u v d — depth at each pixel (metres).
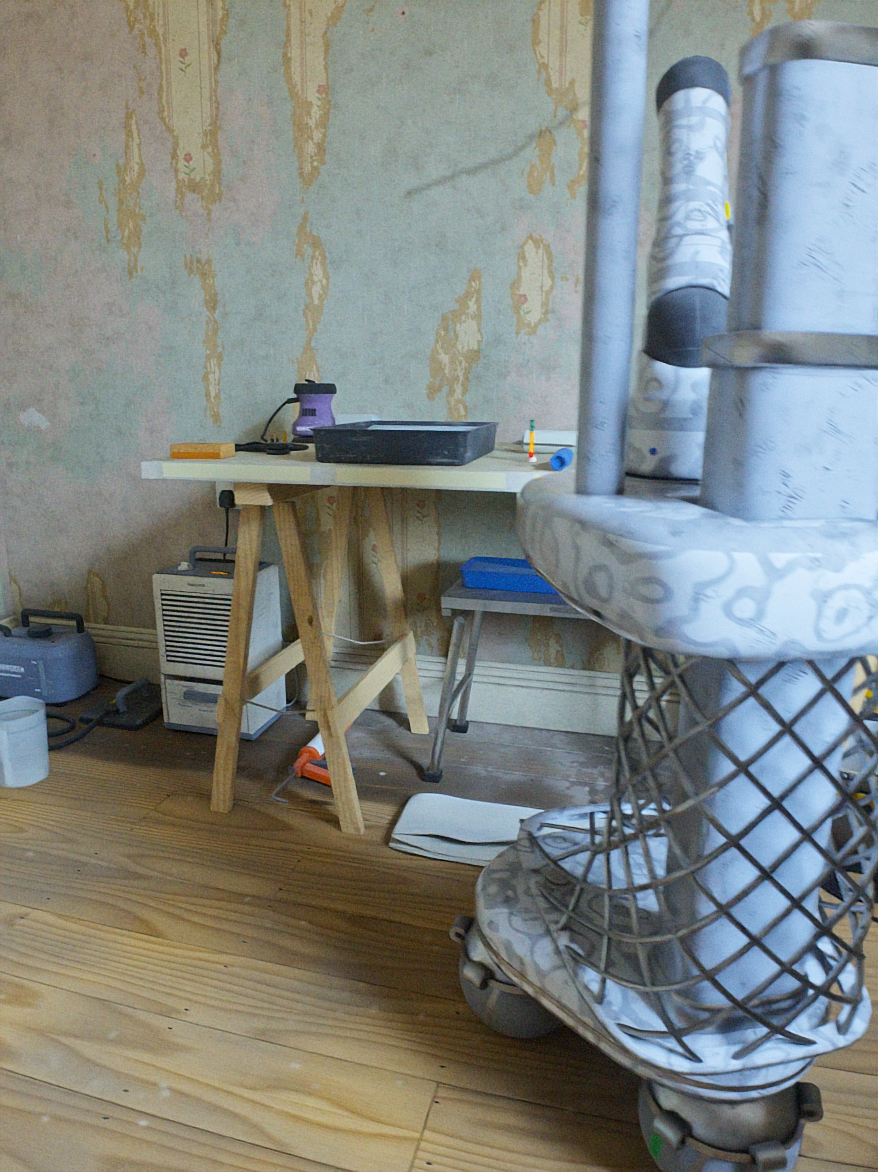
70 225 2.197
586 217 0.743
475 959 1.088
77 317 2.262
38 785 1.844
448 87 1.853
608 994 0.876
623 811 1.270
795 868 0.782
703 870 0.780
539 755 2.026
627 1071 1.069
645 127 1.766
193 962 1.276
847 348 0.643
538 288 1.916
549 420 1.987
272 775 1.912
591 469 0.786
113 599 2.470
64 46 2.072
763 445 0.668
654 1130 0.833
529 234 1.890
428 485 1.349
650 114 1.757
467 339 1.990
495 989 1.059
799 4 1.626
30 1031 1.122
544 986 0.932
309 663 1.588
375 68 1.884
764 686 0.673
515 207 1.883
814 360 0.641
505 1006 1.053
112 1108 1.000
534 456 1.589
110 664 2.509
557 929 0.969
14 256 2.268
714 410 0.710
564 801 1.799
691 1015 0.813
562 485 0.870
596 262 0.739
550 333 1.935
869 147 0.626
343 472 1.382
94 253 2.199
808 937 0.821
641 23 0.685
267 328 2.120
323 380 2.115
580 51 1.761
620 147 0.707
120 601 2.465
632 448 0.921
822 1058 1.083
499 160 1.865
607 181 0.716
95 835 1.640
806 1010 0.775
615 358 0.755
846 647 0.645
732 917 0.732
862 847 0.819
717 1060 0.770
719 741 0.691
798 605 0.612
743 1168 0.804
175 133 2.053
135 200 2.128
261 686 1.832
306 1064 1.080
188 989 1.216
